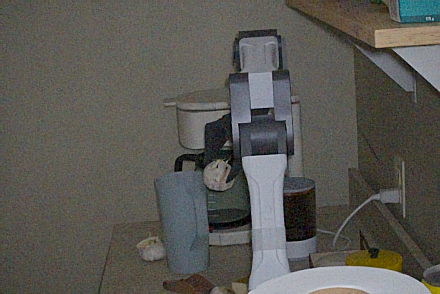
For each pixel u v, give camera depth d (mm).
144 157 2151
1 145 2128
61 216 2173
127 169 2156
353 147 2170
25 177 2148
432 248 1516
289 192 1749
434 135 1450
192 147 1847
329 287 520
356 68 2098
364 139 2073
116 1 2067
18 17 2064
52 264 2199
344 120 2155
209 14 2084
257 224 1258
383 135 1856
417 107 1549
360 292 513
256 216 1260
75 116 2122
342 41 2113
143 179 2163
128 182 2163
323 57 2119
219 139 1611
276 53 1454
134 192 2169
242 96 1284
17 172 2144
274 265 1241
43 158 2140
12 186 2151
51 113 2117
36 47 2081
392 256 1415
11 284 2206
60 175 2151
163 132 2140
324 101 2142
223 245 1914
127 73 2105
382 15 1043
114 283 1735
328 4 1283
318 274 541
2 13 2060
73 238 2187
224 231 1901
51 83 2102
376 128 1923
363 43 1530
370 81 1945
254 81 1311
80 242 2190
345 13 1105
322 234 1934
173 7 2077
